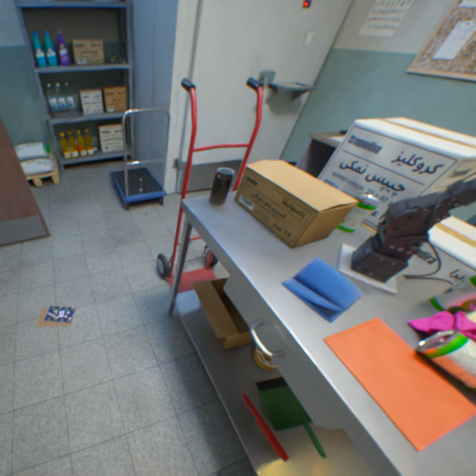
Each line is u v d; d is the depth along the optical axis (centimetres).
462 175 55.5
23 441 101.6
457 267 55.8
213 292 105.4
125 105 260.8
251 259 58.7
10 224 179.0
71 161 284.6
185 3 133.2
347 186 75.6
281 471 77.4
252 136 94.5
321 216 53.3
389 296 50.7
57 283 164.9
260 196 66.8
